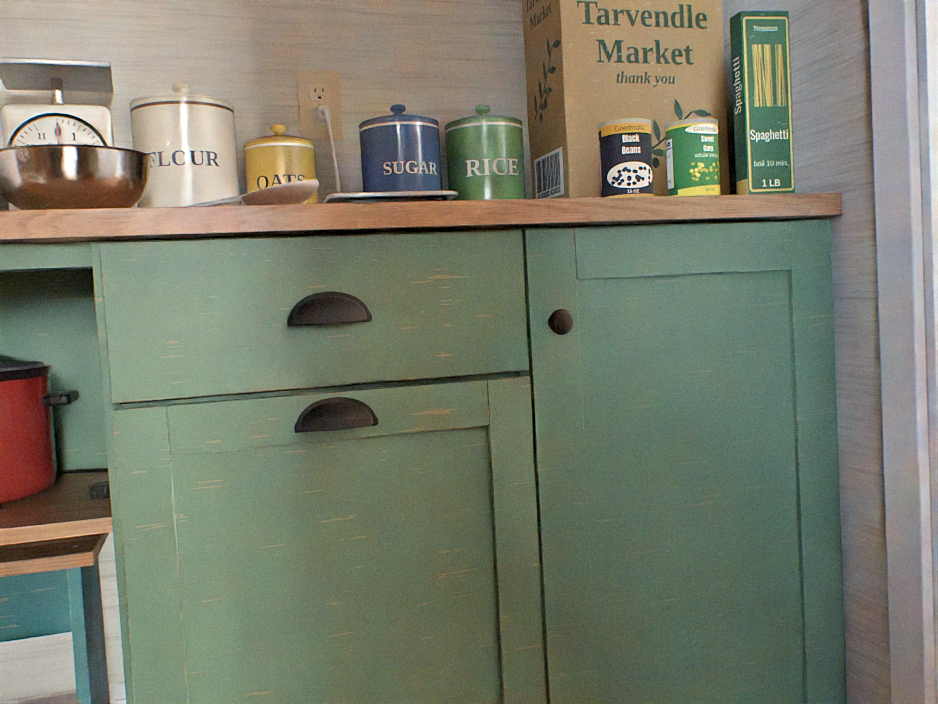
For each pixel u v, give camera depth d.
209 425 1.056
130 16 1.409
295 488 1.095
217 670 1.075
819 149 1.341
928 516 1.177
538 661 1.187
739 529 1.278
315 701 1.111
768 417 1.286
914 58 1.146
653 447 1.234
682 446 1.247
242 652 1.083
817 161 1.347
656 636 1.245
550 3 1.449
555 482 1.185
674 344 1.238
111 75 1.274
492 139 1.425
